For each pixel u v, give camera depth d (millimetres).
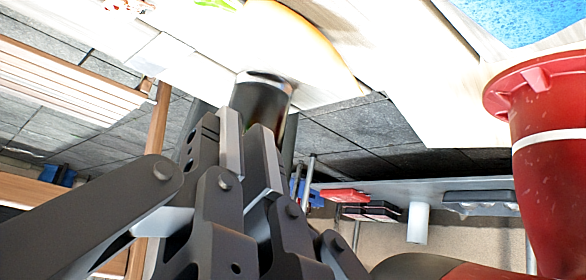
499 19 209
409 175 2459
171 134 2650
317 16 281
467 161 2013
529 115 461
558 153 419
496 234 2003
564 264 382
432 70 318
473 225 2108
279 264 99
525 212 445
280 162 143
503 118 555
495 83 490
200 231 87
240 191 106
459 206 1921
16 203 508
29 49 637
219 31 325
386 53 308
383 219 2348
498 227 2009
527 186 443
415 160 2161
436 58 301
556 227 402
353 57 323
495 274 338
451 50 287
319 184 2277
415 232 2089
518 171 464
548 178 420
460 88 537
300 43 256
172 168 92
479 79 506
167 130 2576
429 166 2212
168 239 103
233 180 105
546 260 409
